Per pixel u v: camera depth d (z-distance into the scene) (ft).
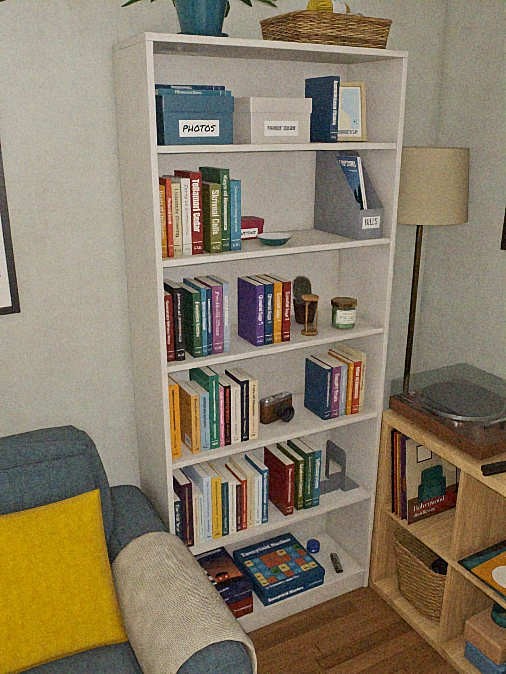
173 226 5.417
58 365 6.191
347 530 8.061
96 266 6.080
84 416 6.483
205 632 4.551
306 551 7.842
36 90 5.368
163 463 6.025
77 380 6.331
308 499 7.121
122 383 6.578
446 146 7.458
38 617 4.895
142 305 5.836
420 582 7.155
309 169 6.770
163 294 5.418
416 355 8.525
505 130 6.674
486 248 7.164
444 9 7.105
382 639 7.100
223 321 5.930
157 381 5.784
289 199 6.762
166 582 5.069
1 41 5.130
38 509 5.305
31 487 5.390
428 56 7.191
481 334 7.433
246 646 4.778
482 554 6.535
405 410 6.885
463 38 6.968
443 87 7.349
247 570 7.506
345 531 8.109
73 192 5.771
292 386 7.540
